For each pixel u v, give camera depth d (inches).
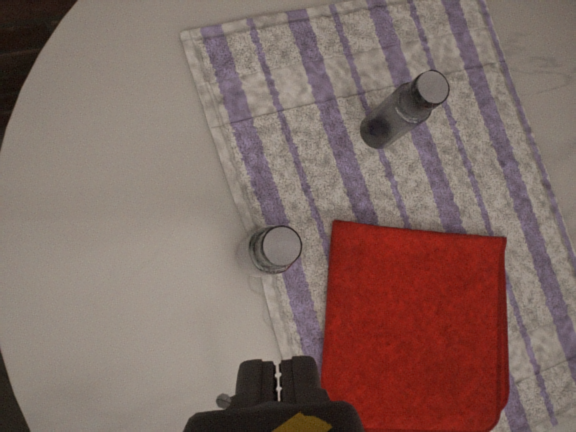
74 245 14.38
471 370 16.23
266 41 16.52
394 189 16.85
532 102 18.95
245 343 15.14
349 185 16.49
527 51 19.23
